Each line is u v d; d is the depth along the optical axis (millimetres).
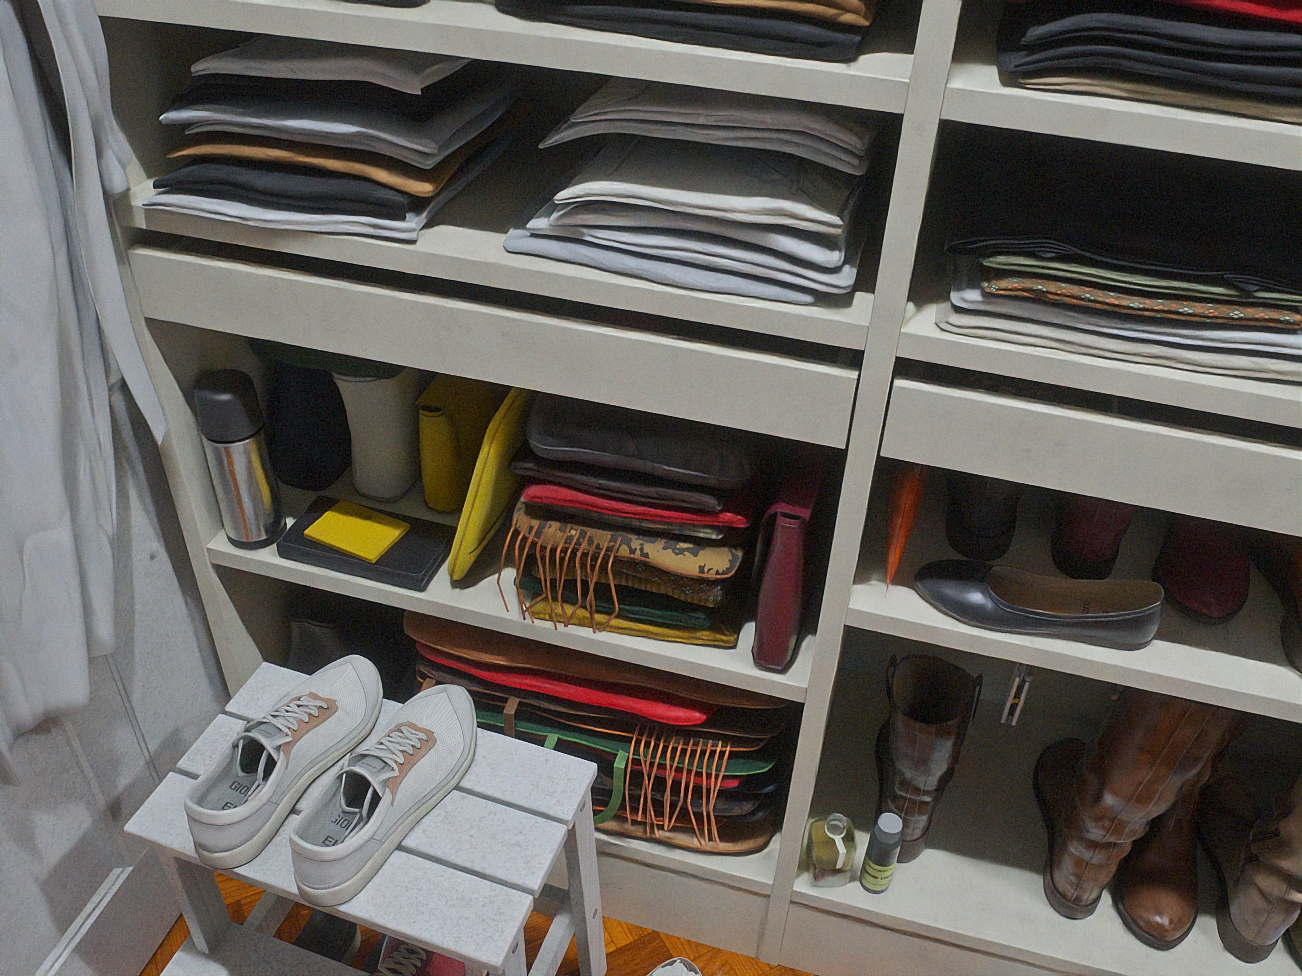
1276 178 972
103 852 1350
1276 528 925
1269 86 747
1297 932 1345
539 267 982
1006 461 959
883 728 1576
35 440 996
